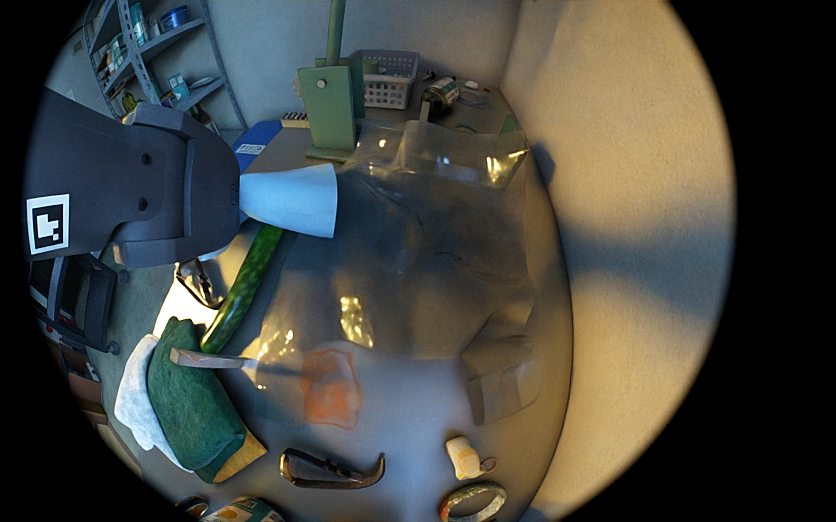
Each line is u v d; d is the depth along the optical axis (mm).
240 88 850
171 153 76
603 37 117
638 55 68
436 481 88
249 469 80
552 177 306
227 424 92
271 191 188
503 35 468
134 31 224
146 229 62
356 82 298
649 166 96
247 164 736
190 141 90
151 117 59
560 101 273
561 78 258
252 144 817
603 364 101
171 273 969
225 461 69
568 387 129
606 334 118
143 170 56
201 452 56
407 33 560
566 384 133
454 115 453
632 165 123
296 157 358
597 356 116
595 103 180
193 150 91
